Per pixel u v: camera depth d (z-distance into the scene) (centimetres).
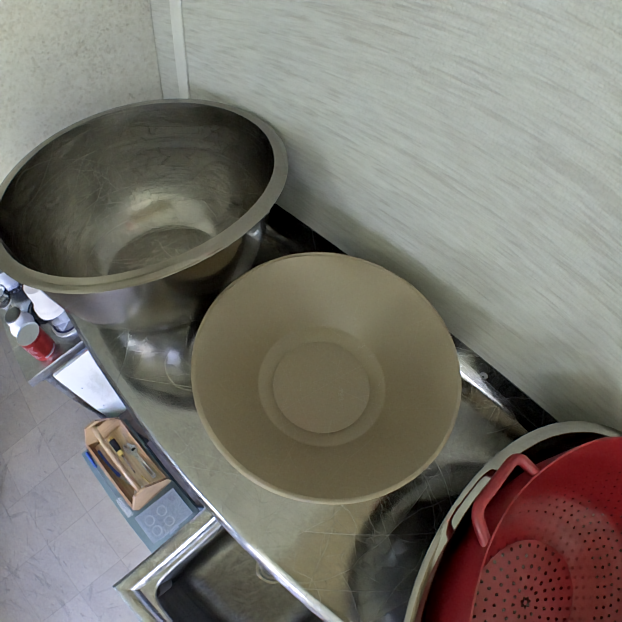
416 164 27.3
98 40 35.4
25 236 30.3
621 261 18.7
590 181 17.8
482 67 18.6
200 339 26.8
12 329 91.2
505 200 23.4
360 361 33.8
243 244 29.3
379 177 31.0
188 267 25.4
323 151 33.9
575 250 21.1
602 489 24.4
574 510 26.1
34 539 124.6
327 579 25.0
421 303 31.0
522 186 21.7
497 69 18.0
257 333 31.8
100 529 135.6
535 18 14.3
